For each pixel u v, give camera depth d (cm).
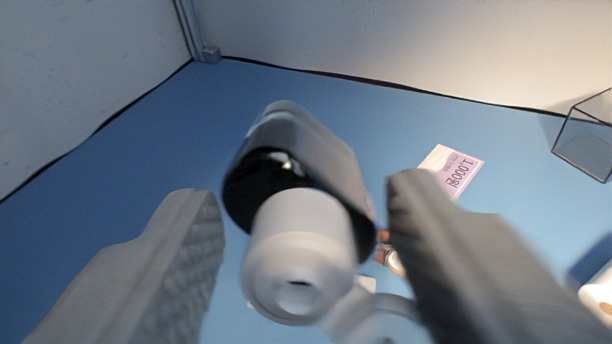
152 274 5.9
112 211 53.8
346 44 70.0
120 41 69.0
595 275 36.6
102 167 61.0
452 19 57.9
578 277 40.1
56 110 61.1
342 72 74.4
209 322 40.5
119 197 55.7
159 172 58.8
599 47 51.5
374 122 62.6
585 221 45.0
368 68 71.2
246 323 40.1
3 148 56.7
